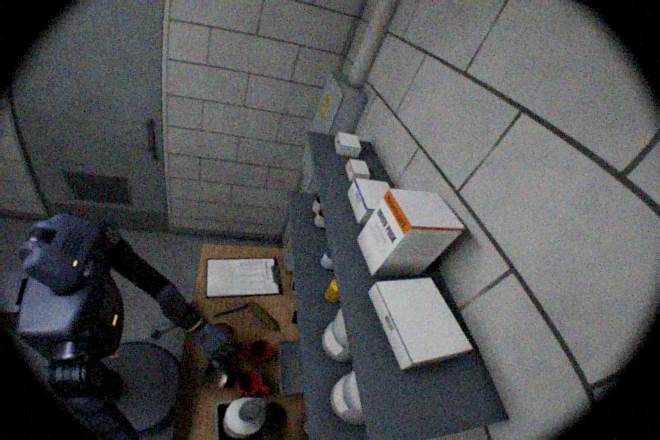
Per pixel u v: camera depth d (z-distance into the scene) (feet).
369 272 1.971
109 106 5.295
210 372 3.273
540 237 1.457
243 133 6.141
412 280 1.841
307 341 2.509
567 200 1.344
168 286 3.285
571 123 1.354
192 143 6.156
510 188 1.680
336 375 2.336
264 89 5.505
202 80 5.215
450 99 2.305
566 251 1.314
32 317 1.804
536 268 1.451
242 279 4.394
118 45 4.527
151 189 6.926
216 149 6.342
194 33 4.598
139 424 3.947
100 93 5.079
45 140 5.550
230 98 5.547
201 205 7.496
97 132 5.645
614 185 1.139
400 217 1.702
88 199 6.875
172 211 7.523
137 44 4.577
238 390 3.034
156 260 7.298
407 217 1.644
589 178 1.250
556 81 1.441
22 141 5.444
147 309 6.265
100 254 2.513
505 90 1.780
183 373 3.181
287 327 4.001
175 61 4.889
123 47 4.568
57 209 6.955
